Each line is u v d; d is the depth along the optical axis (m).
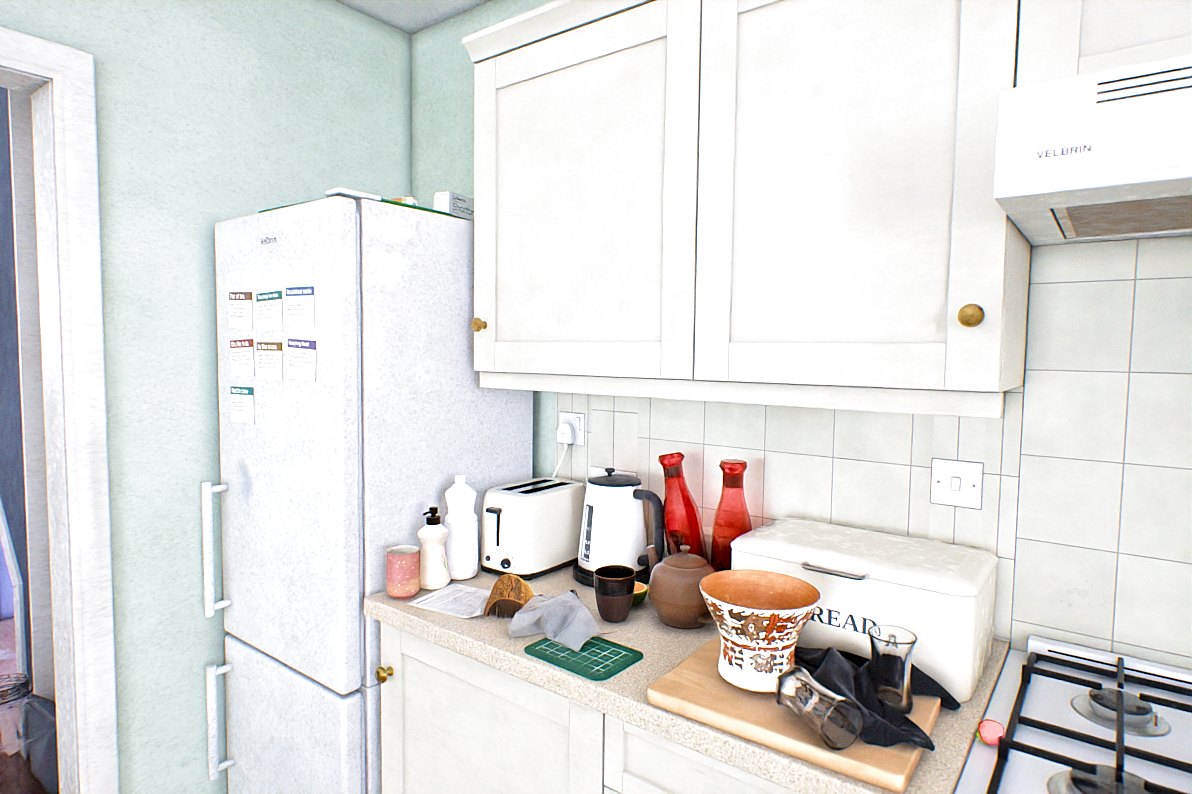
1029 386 1.226
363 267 1.469
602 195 1.414
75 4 1.519
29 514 2.262
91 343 1.557
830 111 1.127
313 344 1.480
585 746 1.144
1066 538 1.203
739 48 1.218
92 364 1.560
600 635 1.268
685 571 1.291
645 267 1.358
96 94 1.558
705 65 1.251
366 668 1.527
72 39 1.518
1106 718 1.014
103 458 1.586
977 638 1.067
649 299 1.356
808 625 1.170
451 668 1.344
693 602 1.269
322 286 1.452
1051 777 0.869
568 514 1.654
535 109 1.514
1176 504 1.111
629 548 1.525
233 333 1.701
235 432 1.717
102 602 1.599
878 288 1.093
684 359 1.305
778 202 1.187
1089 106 0.785
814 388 1.175
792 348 1.175
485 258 1.618
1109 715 1.008
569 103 1.456
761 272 1.212
